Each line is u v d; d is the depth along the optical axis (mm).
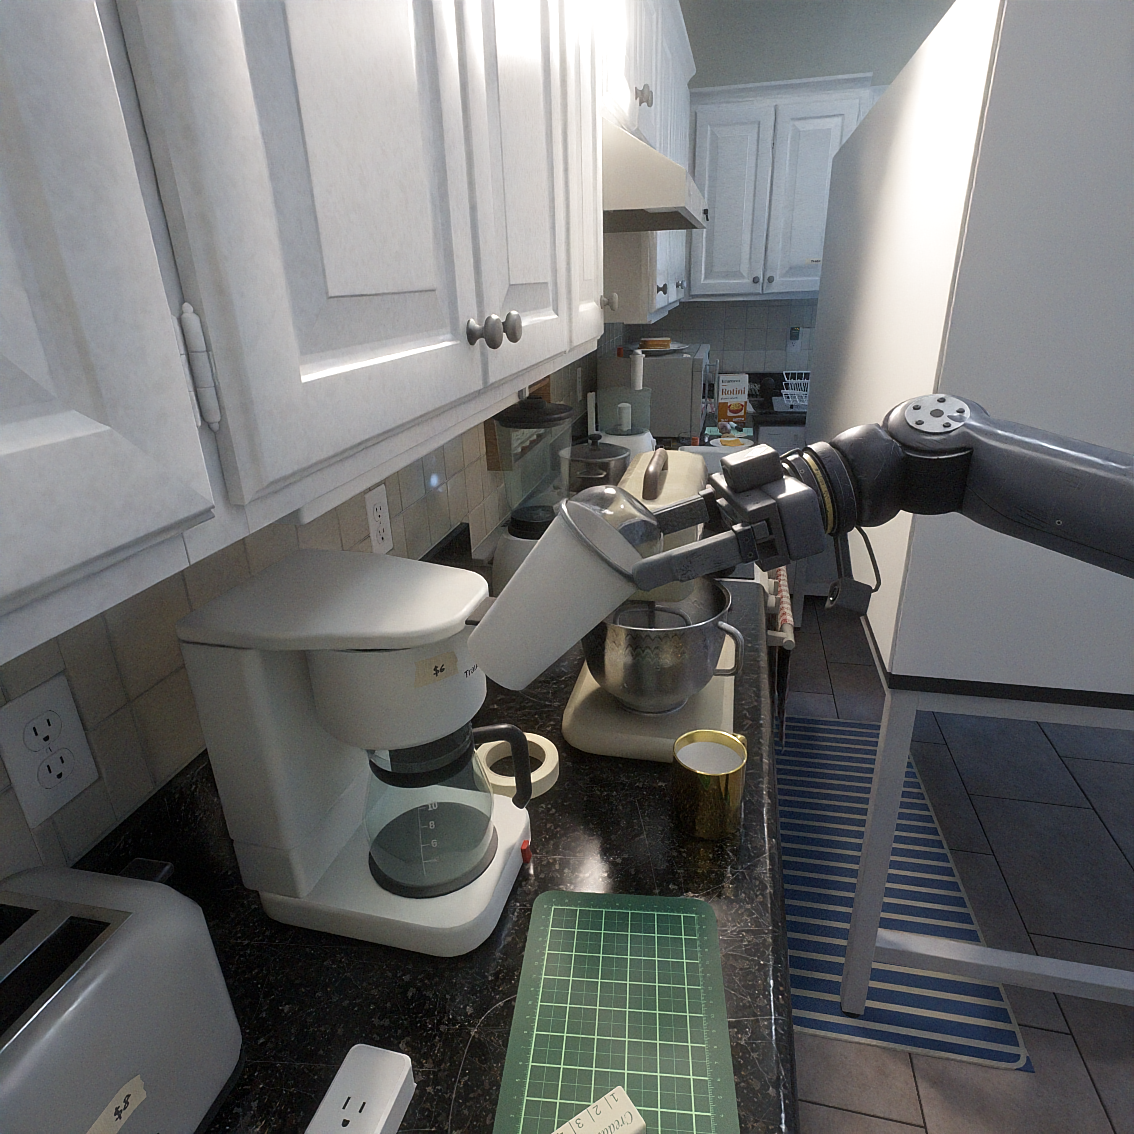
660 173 1219
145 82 313
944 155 1073
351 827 761
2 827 592
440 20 563
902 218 1333
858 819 2101
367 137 468
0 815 590
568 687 1101
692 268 3229
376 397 496
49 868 541
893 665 1215
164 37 311
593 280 1214
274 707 618
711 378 2996
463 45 613
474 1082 568
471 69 629
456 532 1483
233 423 369
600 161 1182
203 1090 528
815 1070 1461
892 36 3034
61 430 271
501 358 750
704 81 3232
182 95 319
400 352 534
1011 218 949
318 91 413
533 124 816
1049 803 2157
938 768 2313
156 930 487
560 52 932
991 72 903
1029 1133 1353
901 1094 1417
